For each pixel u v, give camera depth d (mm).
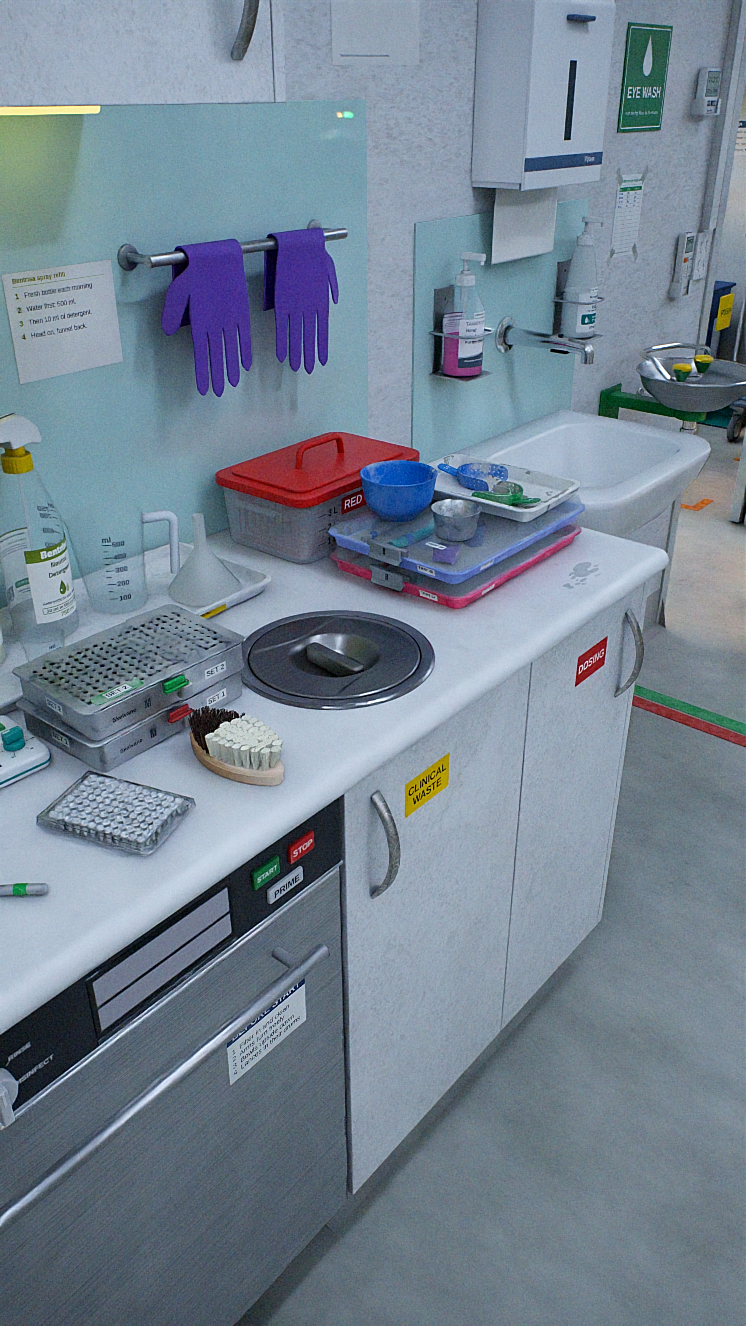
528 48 1679
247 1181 1202
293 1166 1279
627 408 2474
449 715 1179
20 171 1189
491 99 1754
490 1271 1476
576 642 1436
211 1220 1166
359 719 1136
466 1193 1581
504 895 1523
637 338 2535
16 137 1173
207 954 995
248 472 1528
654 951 2023
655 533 3017
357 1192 1578
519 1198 1573
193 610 1371
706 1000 1913
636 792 2481
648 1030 1853
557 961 1801
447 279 1868
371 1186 1590
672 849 2294
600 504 1810
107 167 1273
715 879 2206
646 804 2439
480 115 1778
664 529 3061
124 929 865
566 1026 1862
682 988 1939
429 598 1394
